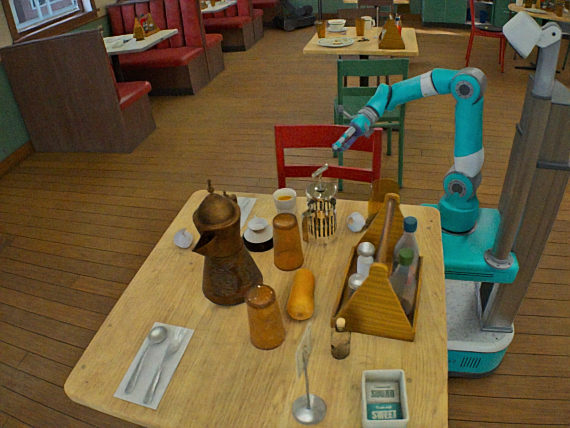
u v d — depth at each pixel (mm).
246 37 5616
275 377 755
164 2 4125
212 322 878
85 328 1826
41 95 3170
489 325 1339
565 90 925
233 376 764
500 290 1233
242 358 797
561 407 1274
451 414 1345
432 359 749
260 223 1080
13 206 2810
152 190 2784
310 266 995
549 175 962
